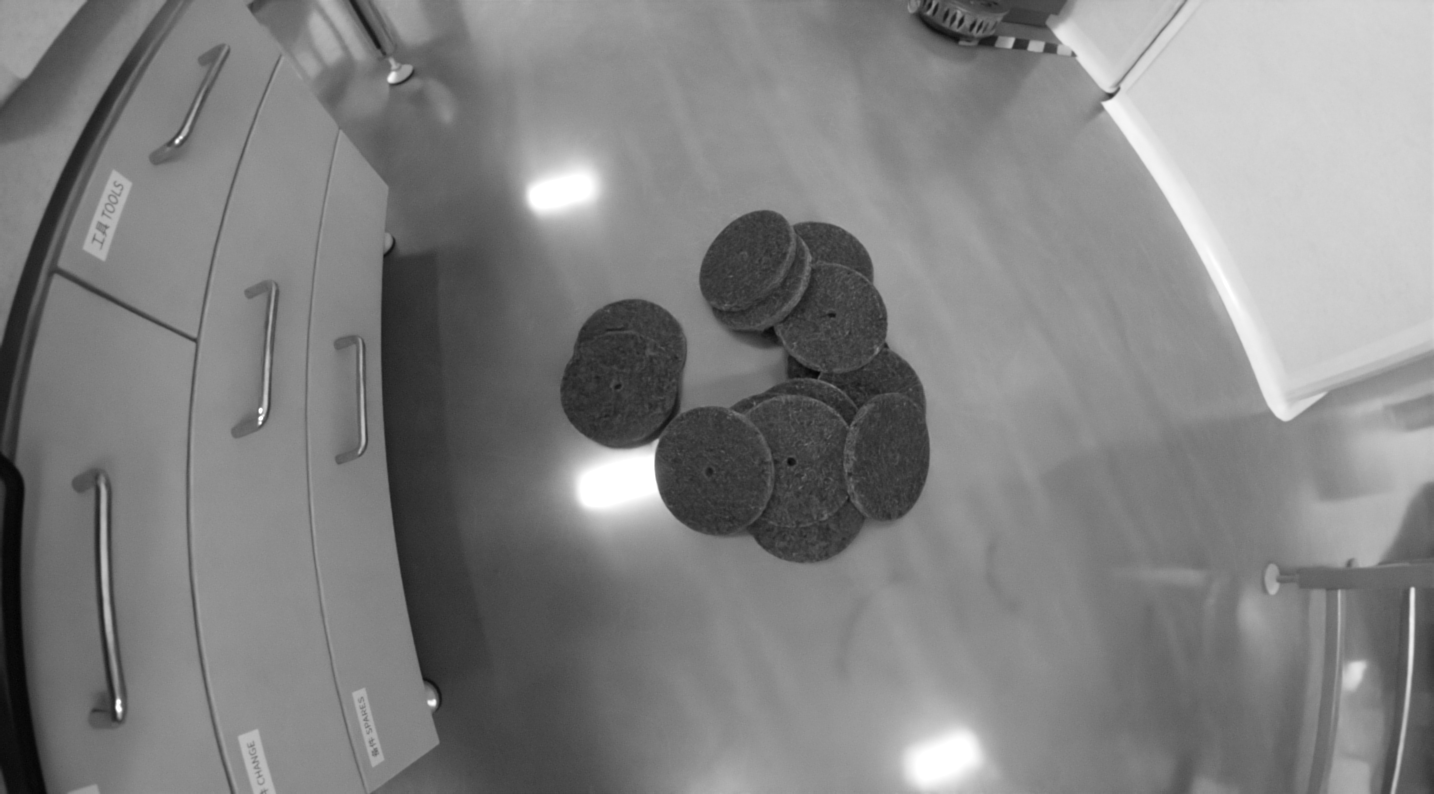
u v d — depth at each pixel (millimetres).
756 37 781
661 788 465
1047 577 553
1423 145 256
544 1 796
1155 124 748
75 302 131
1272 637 540
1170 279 706
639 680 497
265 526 270
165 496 187
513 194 651
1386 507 630
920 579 545
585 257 628
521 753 463
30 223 94
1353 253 437
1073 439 605
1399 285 368
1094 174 757
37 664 78
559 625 506
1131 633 537
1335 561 584
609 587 522
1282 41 414
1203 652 531
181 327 216
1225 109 582
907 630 528
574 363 564
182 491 201
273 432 300
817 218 668
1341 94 358
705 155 687
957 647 525
